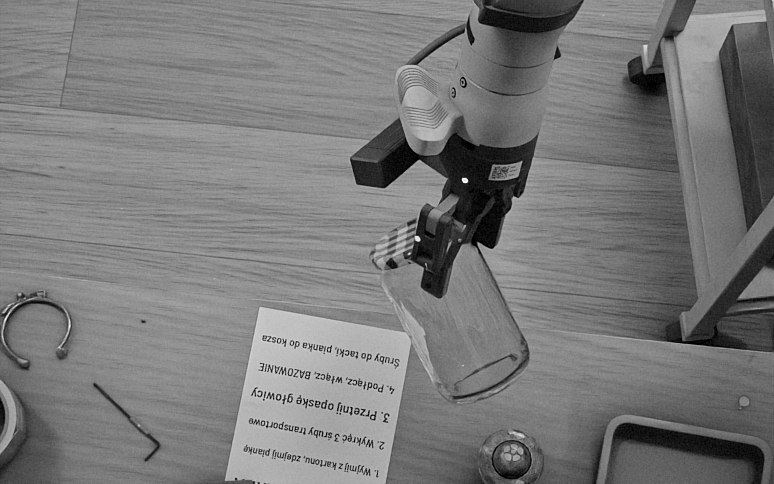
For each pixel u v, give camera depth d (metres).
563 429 1.731
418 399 1.738
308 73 2.615
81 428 1.730
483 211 1.466
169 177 2.575
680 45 2.394
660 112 2.602
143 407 1.735
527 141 1.418
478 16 1.325
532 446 1.669
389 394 1.739
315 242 2.552
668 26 2.378
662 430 1.706
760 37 2.290
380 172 1.452
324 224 2.558
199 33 2.630
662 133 2.594
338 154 2.584
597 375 1.745
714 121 2.367
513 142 1.409
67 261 2.543
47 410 1.734
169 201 2.566
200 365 1.746
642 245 2.552
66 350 1.749
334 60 2.620
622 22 2.637
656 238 2.555
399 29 2.633
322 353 1.749
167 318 1.757
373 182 1.461
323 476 1.719
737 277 2.113
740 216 2.335
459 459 1.724
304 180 2.575
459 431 1.731
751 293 2.309
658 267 2.544
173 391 1.739
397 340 1.752
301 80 2.612
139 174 2.576
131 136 2.590
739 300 2.313
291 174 2.577
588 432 1.731
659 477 1.715
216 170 2.578
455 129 1.411
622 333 2.520
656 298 2.533
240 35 2.629
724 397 1.739
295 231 2.556
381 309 2.528
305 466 1.721
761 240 1.954
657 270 2.543
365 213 2.563
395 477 1.719
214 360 1.747
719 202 2.339
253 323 1.756
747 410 1.736
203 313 1.759
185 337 1.753
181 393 1.739
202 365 1.746
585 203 2.568
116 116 2.598
